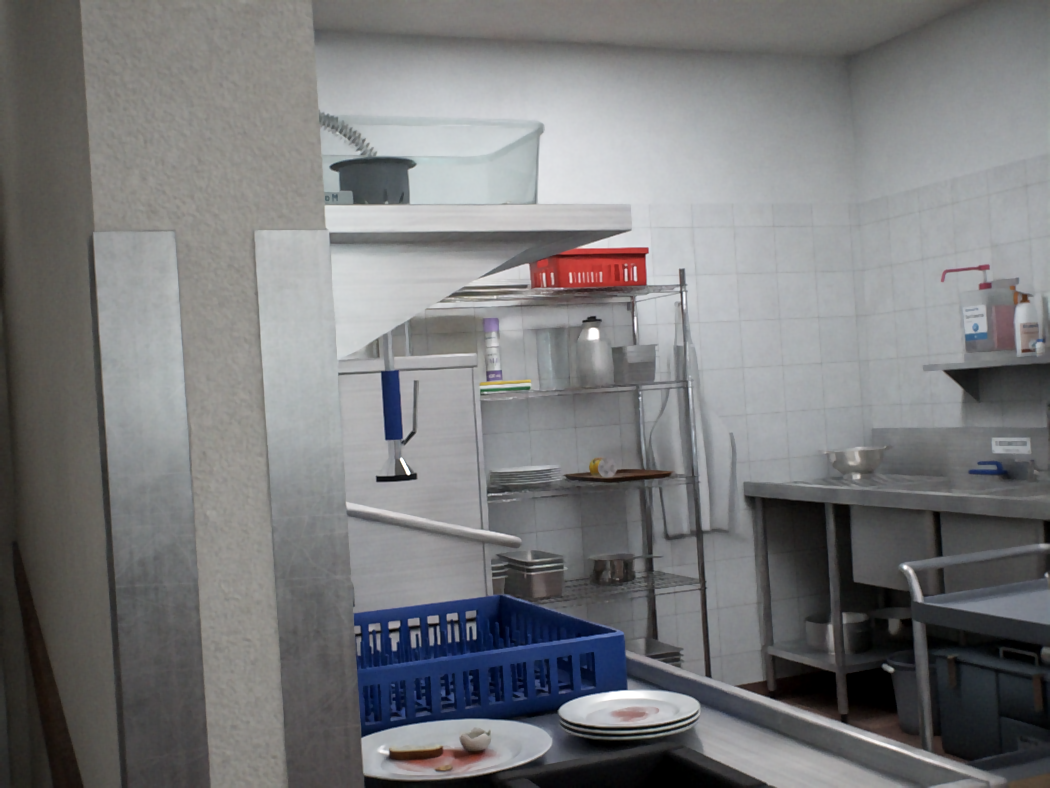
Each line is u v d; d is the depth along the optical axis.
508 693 1.851
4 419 4.367
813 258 5.646
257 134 0.863
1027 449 4.860
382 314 1.161
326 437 0.874
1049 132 4.705
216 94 0.854
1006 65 4.880
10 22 2.019
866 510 4.802
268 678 0.856
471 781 1.559
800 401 5.599
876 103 5.590
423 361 2.686
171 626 0.831
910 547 4.583
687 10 4.877
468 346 5.017
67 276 1.098
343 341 1.146
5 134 2.686
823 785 1.457
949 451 5.260
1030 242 4.821
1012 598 2.674
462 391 2.717
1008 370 4.962
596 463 4.954
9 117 2.359
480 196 5.054
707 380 5.424
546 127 5.172
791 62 5.632
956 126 5.146
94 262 0.820
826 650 5.164
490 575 2.729
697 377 5.363
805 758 1.565
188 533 0.837
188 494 0.838
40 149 1.393
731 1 4.799
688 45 5.375
